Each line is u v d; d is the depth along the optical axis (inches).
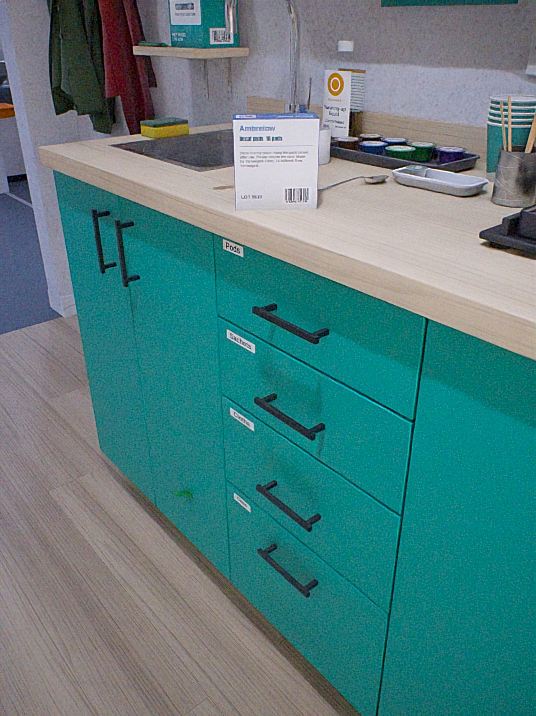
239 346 38.74
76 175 47.41
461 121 46.46
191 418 47.25
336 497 35.79
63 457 72.42
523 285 24.54
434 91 47.40
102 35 80.58
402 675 36.30
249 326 37.17
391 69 49.72
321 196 36.84
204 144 56.88
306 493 38.11
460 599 30.40
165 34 71.54
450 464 28.09
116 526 62.55
